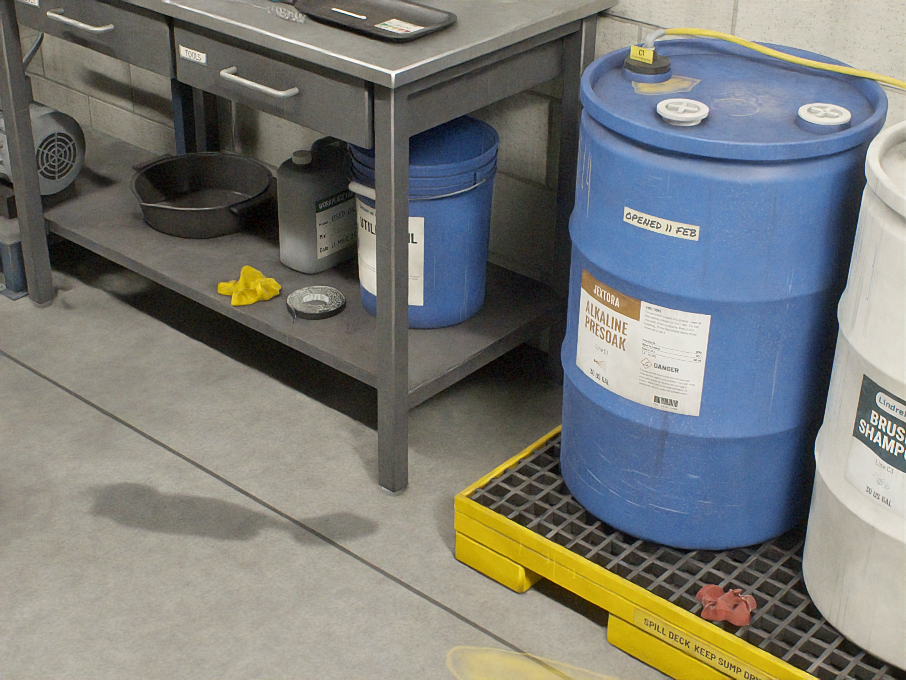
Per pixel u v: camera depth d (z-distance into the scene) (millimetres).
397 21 2606
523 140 3163
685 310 2268
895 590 2184
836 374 2220
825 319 2325
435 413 3136
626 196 2244
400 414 2784
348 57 2453
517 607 2592
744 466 2403
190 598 2597
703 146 2131
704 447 2380
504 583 2631
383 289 2652
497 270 3238
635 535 2512
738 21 2710
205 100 3674
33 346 3350
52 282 3501
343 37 2542
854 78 2390
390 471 2838
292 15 2600
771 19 2663
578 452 2550
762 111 2288
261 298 3092
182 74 2791
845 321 2162
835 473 2236
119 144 4030
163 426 3073
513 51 2682
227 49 2677
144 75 3966
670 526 2472
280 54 2587
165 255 3272
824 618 2360
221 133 3840
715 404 2338
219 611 2568
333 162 3147
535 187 3190
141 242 3326
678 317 2278
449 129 3061
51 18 3006
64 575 2646
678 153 2161
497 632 2534
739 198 2163
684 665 2405
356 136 2537
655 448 2406
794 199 2173
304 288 3116
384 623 2549
